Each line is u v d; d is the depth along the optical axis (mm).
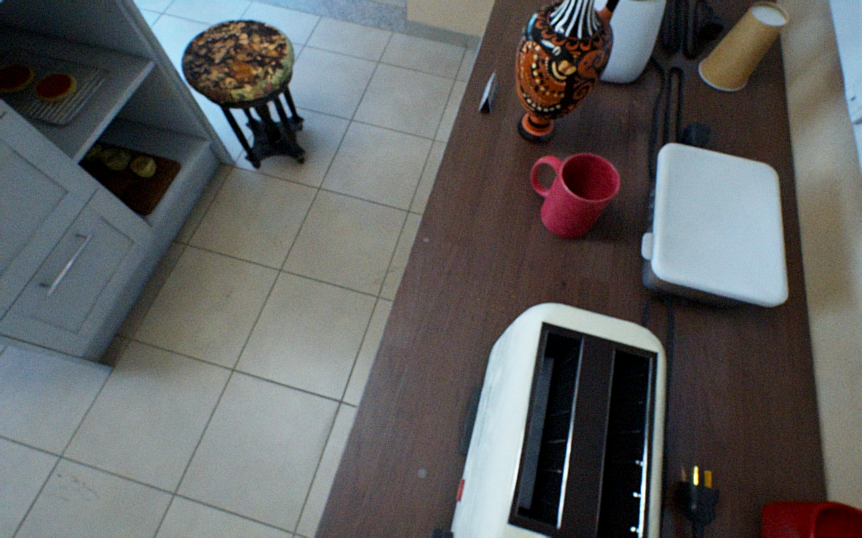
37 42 1300
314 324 1493
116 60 1278
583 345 356
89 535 1215
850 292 531
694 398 529
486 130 699
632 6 640
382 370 532
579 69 526
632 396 368
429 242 609
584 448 322
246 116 1725
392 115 1905
